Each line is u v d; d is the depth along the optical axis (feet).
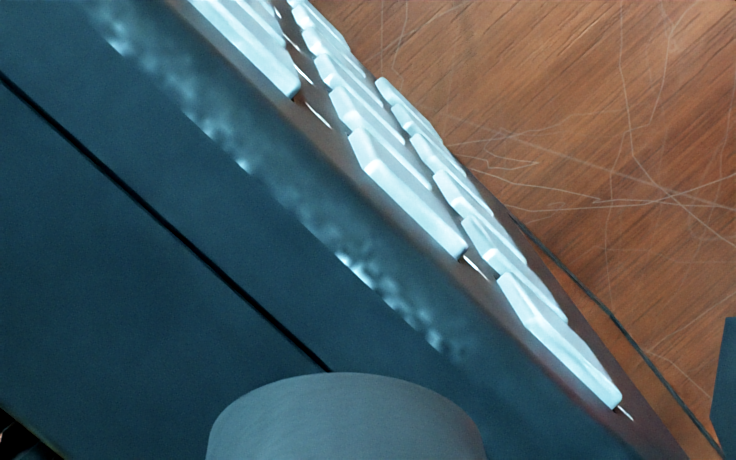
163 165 0.345
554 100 0.824
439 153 0.630
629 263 0.855
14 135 0.340
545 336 0.420
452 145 0.825
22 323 0.353
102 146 0.342
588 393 0.412
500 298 0.423
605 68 0.823
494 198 0.800
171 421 0.364
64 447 0.364
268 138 0.350
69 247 0.349
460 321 0.368
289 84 0.393
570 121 0.829
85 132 0.341
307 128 0.373
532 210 0.840
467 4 0.805
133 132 0.343
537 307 0.430
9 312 0.352
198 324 0.357
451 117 0.821
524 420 0.374
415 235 0.379
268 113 0.353
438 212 0.416
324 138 0.386
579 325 0.578
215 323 0.357
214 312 0.356
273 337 0.359
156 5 0.344
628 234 0.850
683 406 0.698
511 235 0.674
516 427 0.374
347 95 0.485
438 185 0.565
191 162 0.346
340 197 0.358
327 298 0.359
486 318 0.374
